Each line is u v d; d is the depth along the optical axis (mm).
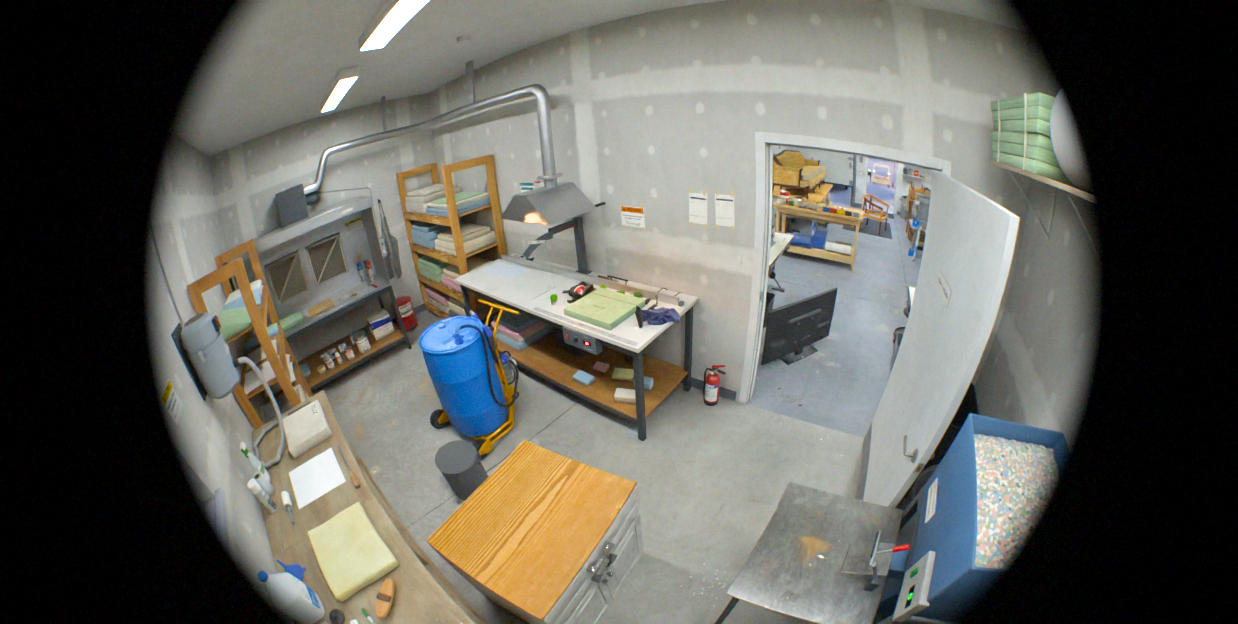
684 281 2865
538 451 1656
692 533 1874
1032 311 974
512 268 3633
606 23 2363
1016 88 884
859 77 1554
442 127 4186
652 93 2415
